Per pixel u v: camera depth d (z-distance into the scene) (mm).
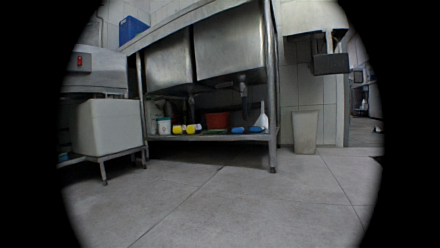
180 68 958
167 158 1239
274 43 1059
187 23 833
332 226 359
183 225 436
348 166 721
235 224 425
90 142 748
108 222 450
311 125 952
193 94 1308
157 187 706
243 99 1108
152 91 1103
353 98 4593
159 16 1707
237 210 488
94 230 405
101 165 732
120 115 826
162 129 1137
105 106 743
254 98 1352
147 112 1279
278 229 386
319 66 752
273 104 712
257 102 1274
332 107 1086
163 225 439
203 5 773
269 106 720
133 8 1540
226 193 603
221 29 798
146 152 1182
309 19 758
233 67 804
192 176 810
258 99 1338
